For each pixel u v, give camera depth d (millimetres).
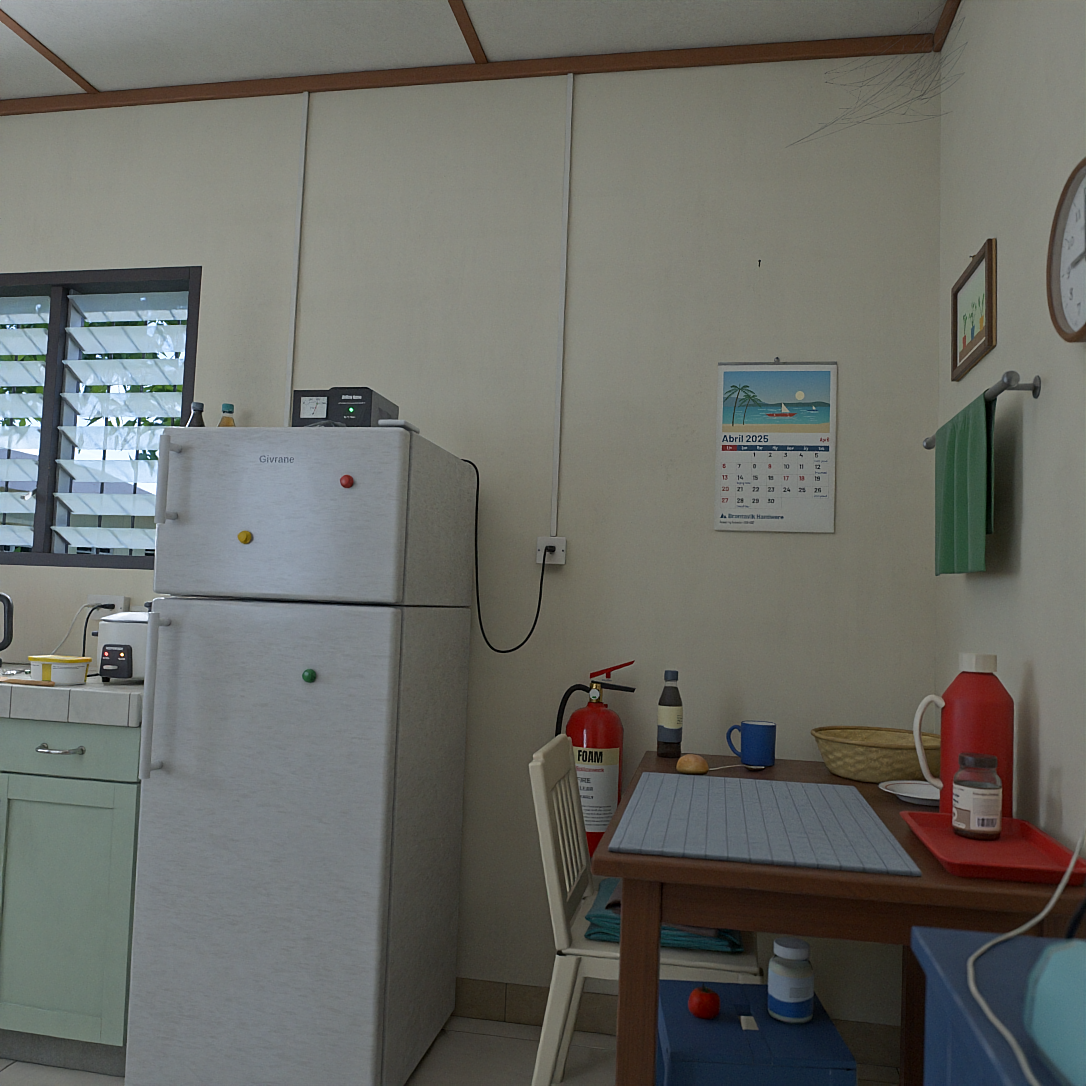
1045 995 616
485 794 2478
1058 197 1517
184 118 2776
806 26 2378
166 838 1940
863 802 1678
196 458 1984
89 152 2828
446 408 2568
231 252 2718
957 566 1799
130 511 2836
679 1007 1502
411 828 2021
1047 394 1550
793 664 2359
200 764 1937
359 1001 1843
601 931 1809
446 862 2296
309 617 1915
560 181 2552
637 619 2436
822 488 2368
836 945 2296
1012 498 1724
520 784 2463
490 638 2504
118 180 2803
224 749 1929
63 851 2079
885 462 2350
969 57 2103
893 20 2337
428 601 2099
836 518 2363
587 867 2108
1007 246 1790
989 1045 638
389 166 2646
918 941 853
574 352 2513
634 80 2533
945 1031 792
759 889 1240
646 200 2505
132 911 2041
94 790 2066
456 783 2368
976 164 2027
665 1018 1460
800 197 2432
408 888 2011
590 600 2462
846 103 2426
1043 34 1603
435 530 2137
